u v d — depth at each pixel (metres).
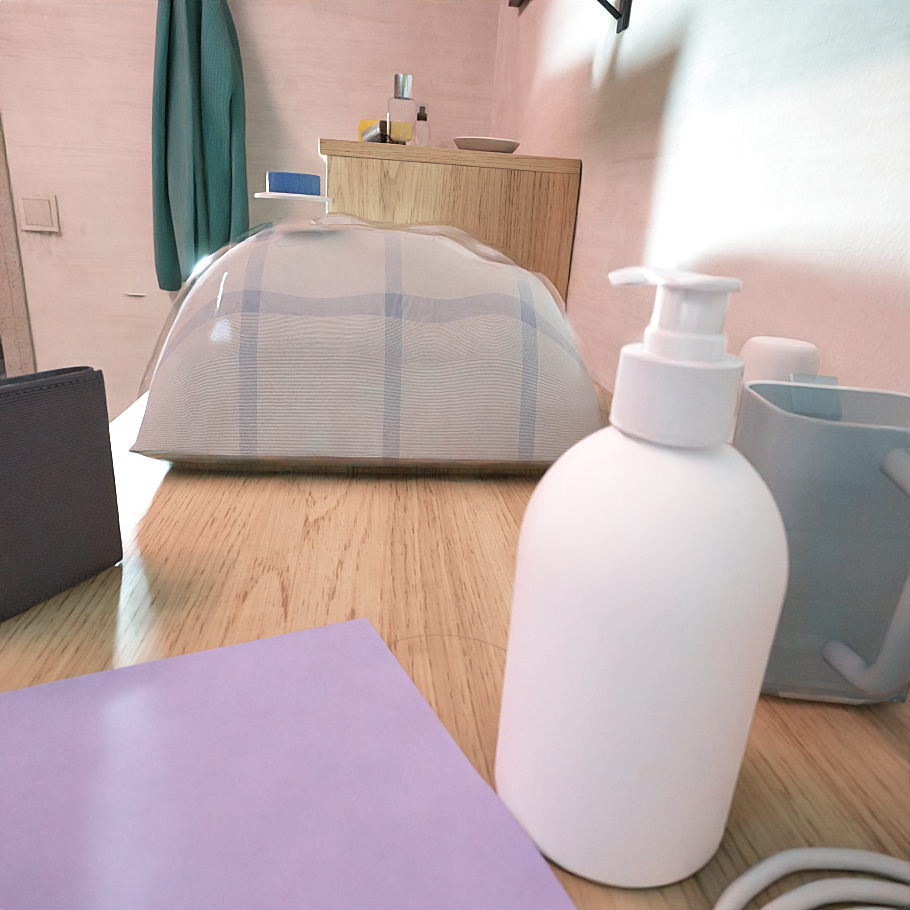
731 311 0.568
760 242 0.529
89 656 0.295
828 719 0.287
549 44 1.141
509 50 1.453
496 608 0.352
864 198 0.420
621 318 0.807
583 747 0.194
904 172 0.390
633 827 0.197
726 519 0.176
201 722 0.261
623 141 0.810
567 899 0.200
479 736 0.264
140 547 0.388
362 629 0.325
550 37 1.135
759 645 0.186
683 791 0.194
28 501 0.313
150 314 1.703
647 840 0.199
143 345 1.726
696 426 0.180
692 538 0.173
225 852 0.210
